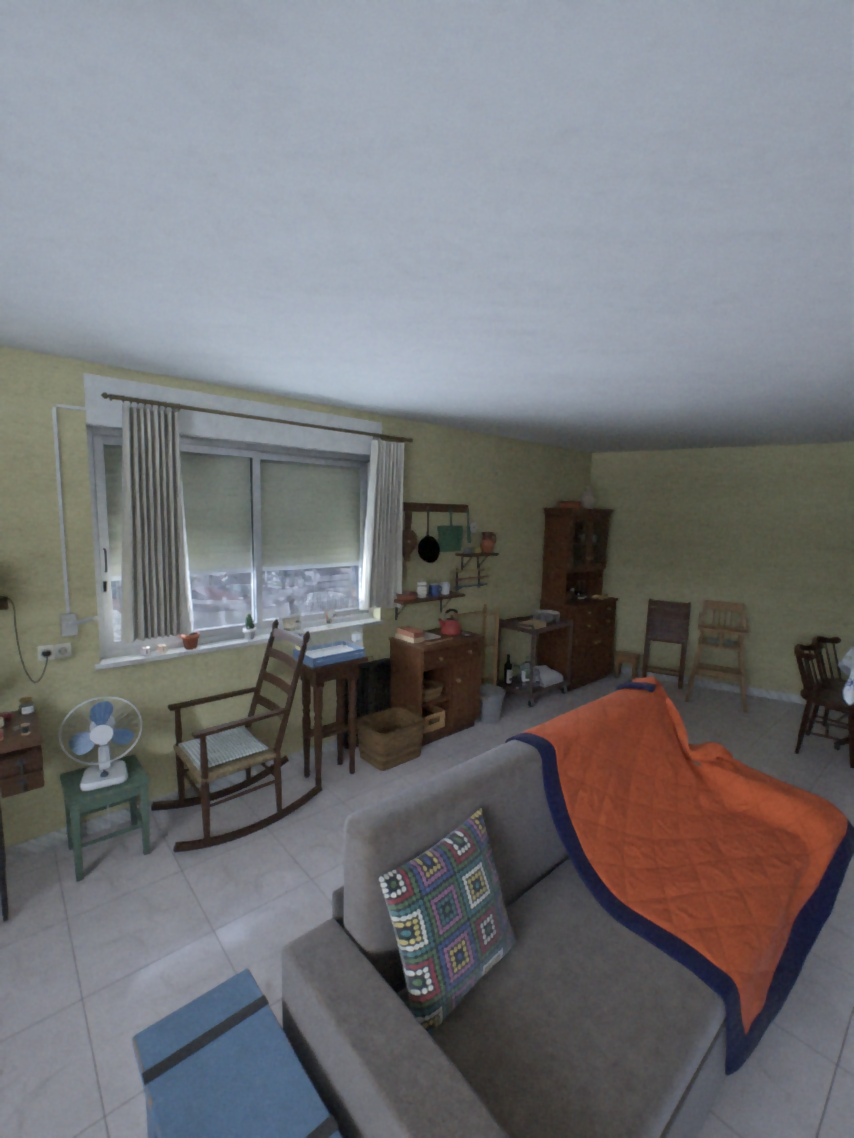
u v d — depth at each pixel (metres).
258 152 0.977
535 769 1.769
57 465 2.372
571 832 1.769
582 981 1.389
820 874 1.897
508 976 1.401
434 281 1.506
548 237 1.255
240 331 1.963
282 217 1.193
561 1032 1.253
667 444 4.737
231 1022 1.291
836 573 4.504
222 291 1.605
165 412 2.601
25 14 0.712
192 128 0.919
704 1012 1.330
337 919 1.456
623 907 1.631
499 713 4.134
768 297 1.567
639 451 5.236
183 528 2.711
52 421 2.352
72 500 2.435
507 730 4.002
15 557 2.314
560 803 1.792
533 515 4.892
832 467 4.449
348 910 1.399
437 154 0.973
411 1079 1.043
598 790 1.946
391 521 3.642
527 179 1.040
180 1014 1.311
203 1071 1.179
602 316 1.743
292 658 2.858
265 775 3.155
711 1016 1.334
